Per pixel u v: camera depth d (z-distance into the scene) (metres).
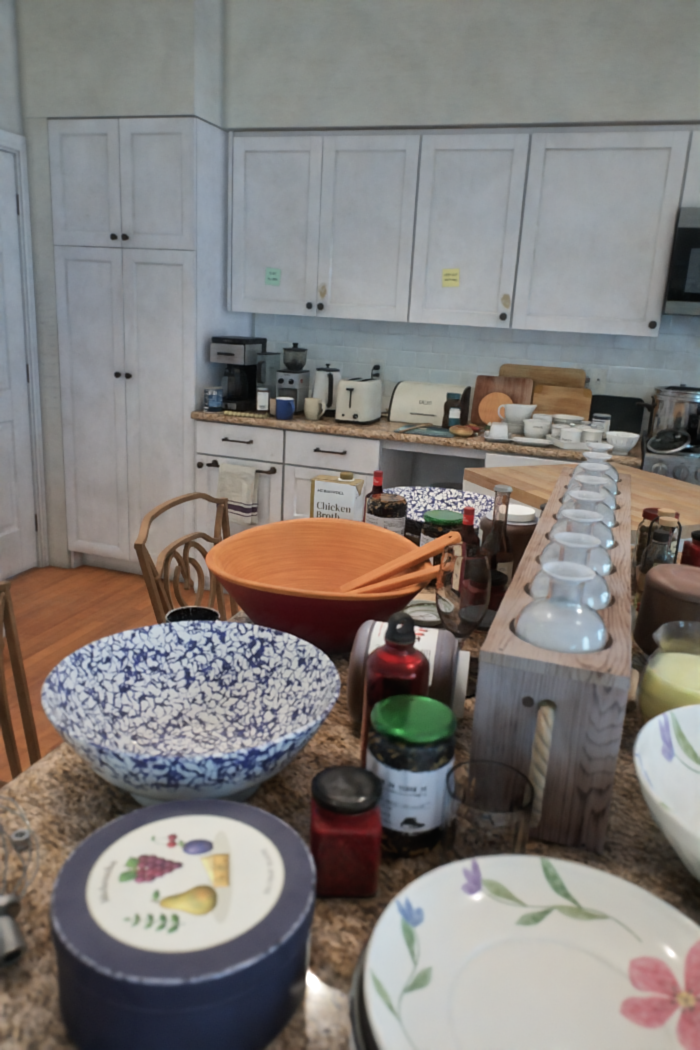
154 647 0.976
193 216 3.499
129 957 0.532
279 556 1.371
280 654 0.974
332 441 3.505
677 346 3.530
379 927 0.610
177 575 1.767
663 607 1.164
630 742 1.007
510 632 0.828
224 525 1.978
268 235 3.699
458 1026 0.568
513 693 0.782
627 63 3.048
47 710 0.770
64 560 4.196
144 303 3.687
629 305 3.271
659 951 0.630
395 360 3.960
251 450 3.646
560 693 0.767
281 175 3.612
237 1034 0.548
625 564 1.081
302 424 3.521
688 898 0.741
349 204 3.544
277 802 0.847
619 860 0.787
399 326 3.912
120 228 3.628
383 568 1.292
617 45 3.045
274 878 0.612
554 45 3.113
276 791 0.866
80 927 0.555
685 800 0.810
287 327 4.105
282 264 3.711
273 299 3.766
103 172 3.597
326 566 1.385
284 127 3.537
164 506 1.742
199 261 3.589
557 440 3.251
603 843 0.790
